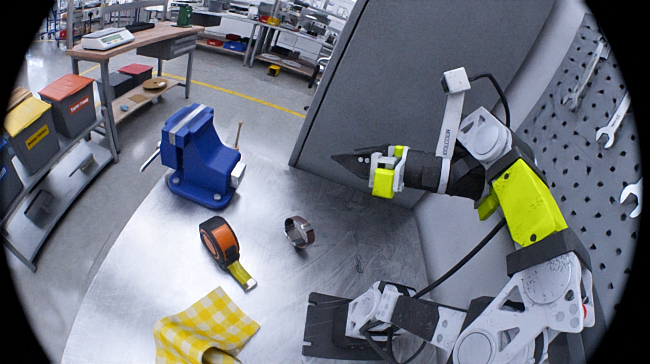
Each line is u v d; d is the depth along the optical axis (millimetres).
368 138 583
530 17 265
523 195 126
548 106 289
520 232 119
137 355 193
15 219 441
